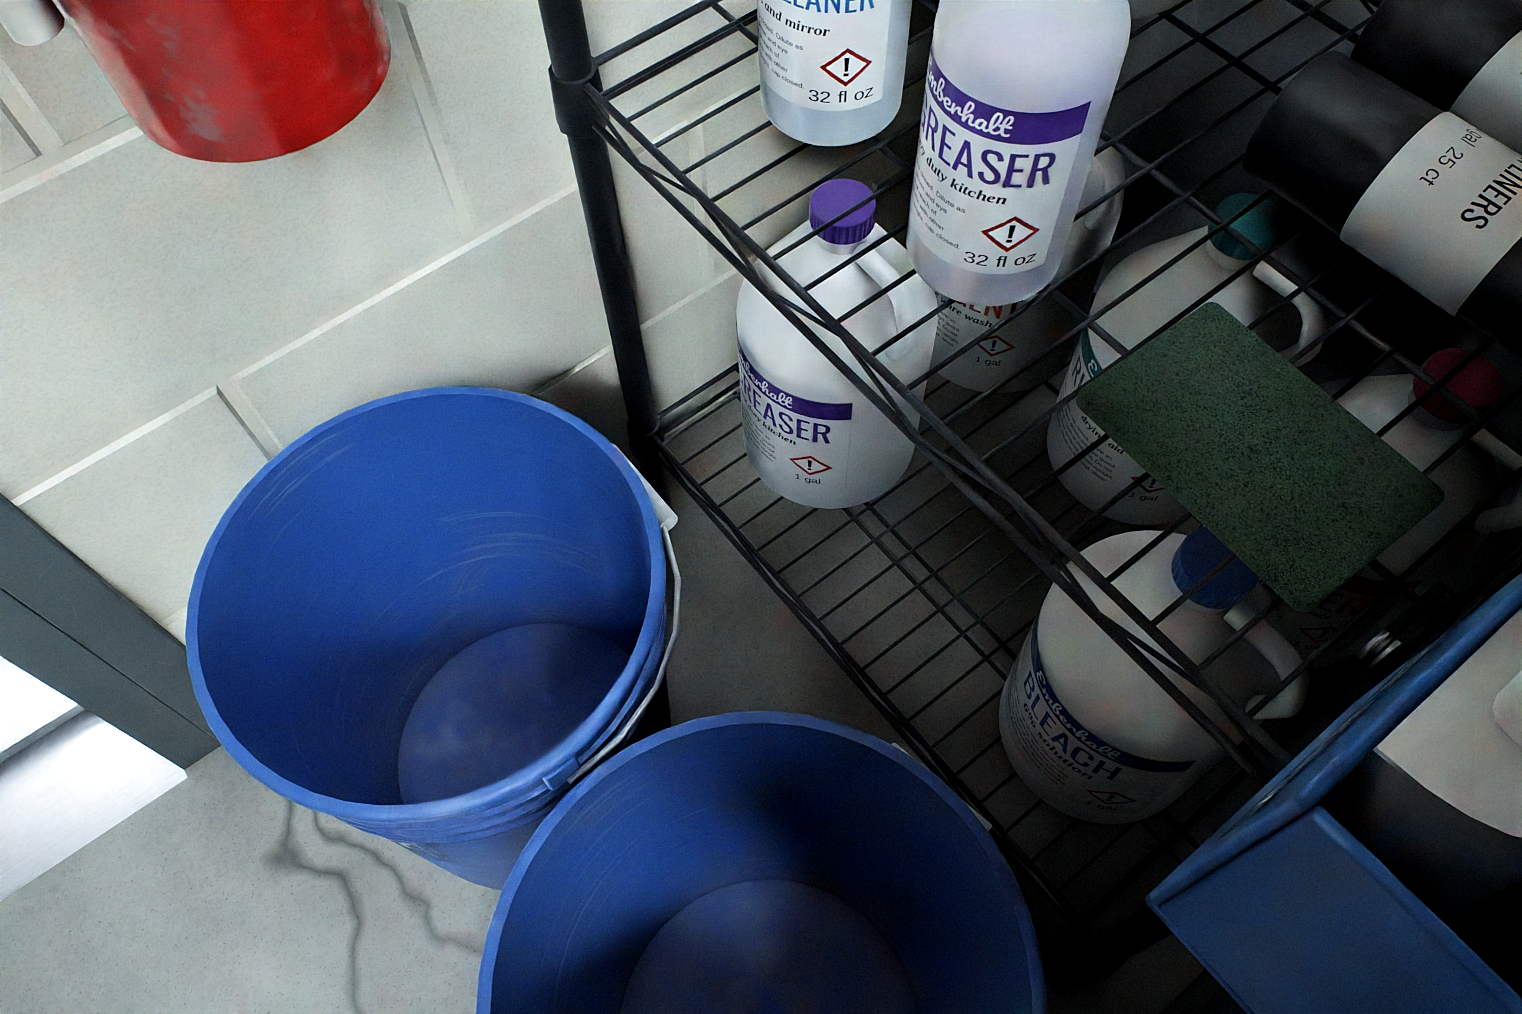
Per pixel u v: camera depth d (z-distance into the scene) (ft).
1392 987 0.984
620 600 3.351
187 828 3.448
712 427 4.095
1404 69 2.093
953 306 3.232
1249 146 2.028
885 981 3.185
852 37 1.982
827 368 2.754
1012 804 3.425
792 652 3.675
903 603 3.749
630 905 2.908
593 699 3.601
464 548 3.282
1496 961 1.140
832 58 2.018
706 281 3.562
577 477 2.873
